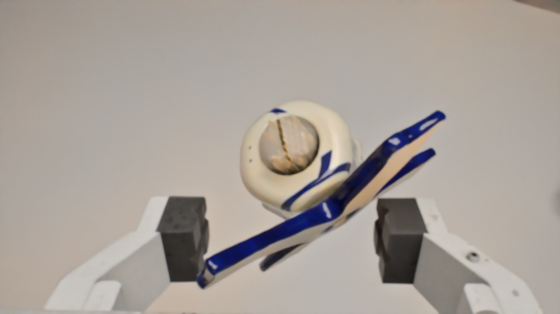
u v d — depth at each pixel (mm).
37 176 527
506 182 533
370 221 499
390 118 592
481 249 480
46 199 509
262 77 634
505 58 668
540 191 526
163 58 655
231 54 662
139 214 499
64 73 633
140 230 110
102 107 595
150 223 112
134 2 737
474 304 88
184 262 115
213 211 503
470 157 555
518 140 573
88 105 597
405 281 117
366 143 566
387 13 729
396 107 604
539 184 532
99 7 727
